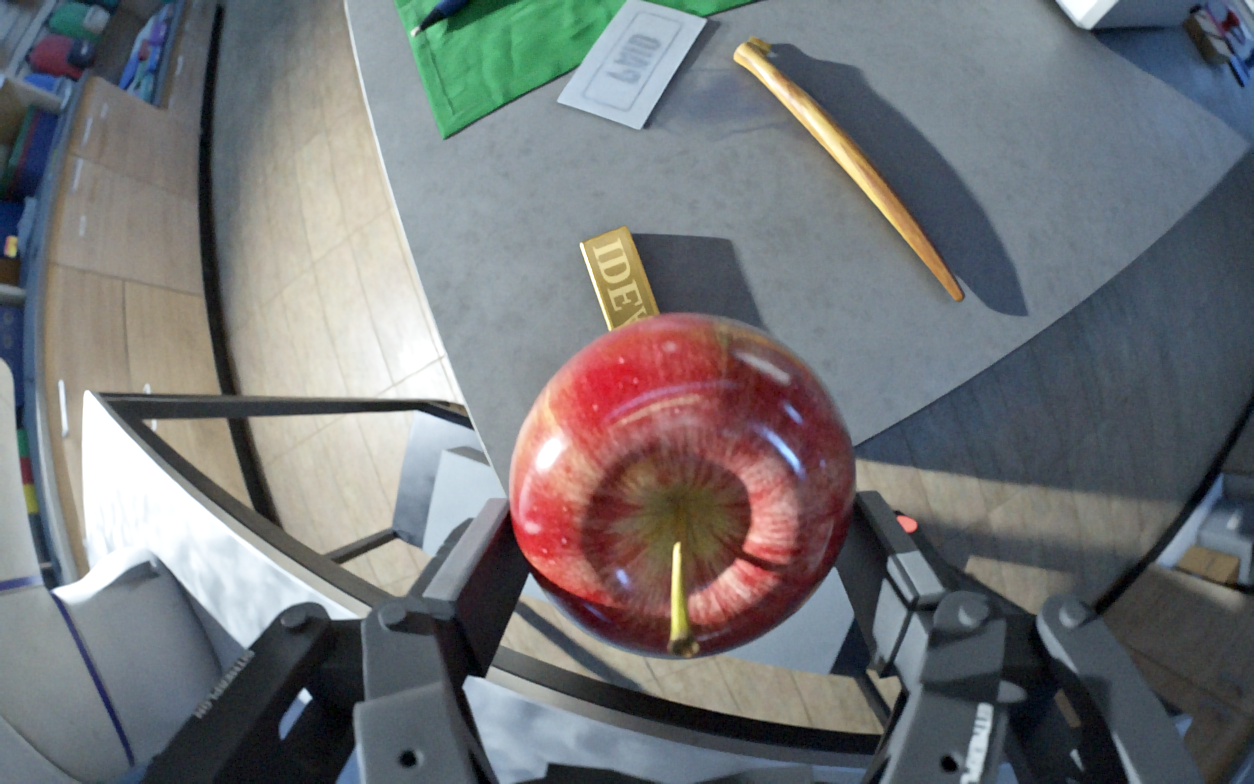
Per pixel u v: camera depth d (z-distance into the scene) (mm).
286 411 605
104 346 748
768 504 70
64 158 583
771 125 192
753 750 189
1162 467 838
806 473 69
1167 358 848
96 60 868
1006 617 53
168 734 171
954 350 178
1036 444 943
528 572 106
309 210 1269
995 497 958
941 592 59
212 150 1396
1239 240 716
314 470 1225
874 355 183
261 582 225
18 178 497
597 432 71
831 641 777
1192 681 321
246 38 1433
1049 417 939
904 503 999
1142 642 569
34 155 536
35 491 491
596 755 193
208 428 1073
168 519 243
